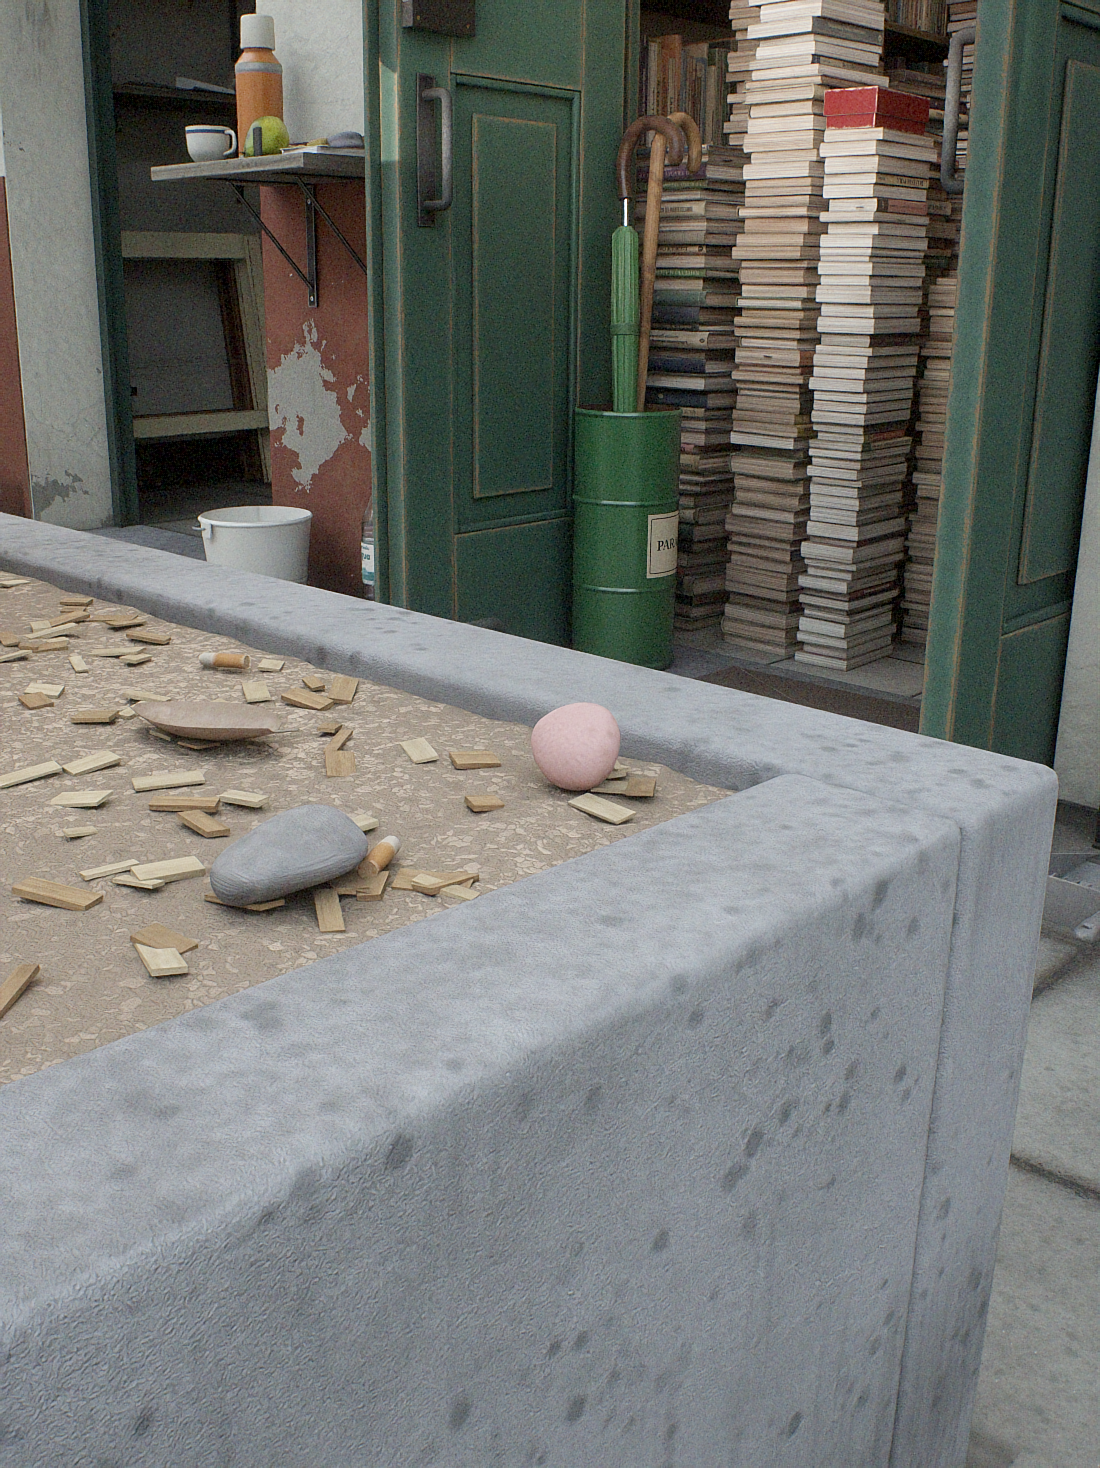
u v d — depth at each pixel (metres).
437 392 2.185
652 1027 0.427
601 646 2.395
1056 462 1.682
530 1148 0.396
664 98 2.828
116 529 3.749
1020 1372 0.860
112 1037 0.423
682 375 2.600
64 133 3.459
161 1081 0.366
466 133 2.132
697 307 2.544
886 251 2.268
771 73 2.311
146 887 0.523
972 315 1.491
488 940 0.448
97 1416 0.304
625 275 2.348
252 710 0.697
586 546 2.366
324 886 0.533
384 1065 0.376
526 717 0.723
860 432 2.327
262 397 4.533
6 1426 0.287
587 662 0.776
